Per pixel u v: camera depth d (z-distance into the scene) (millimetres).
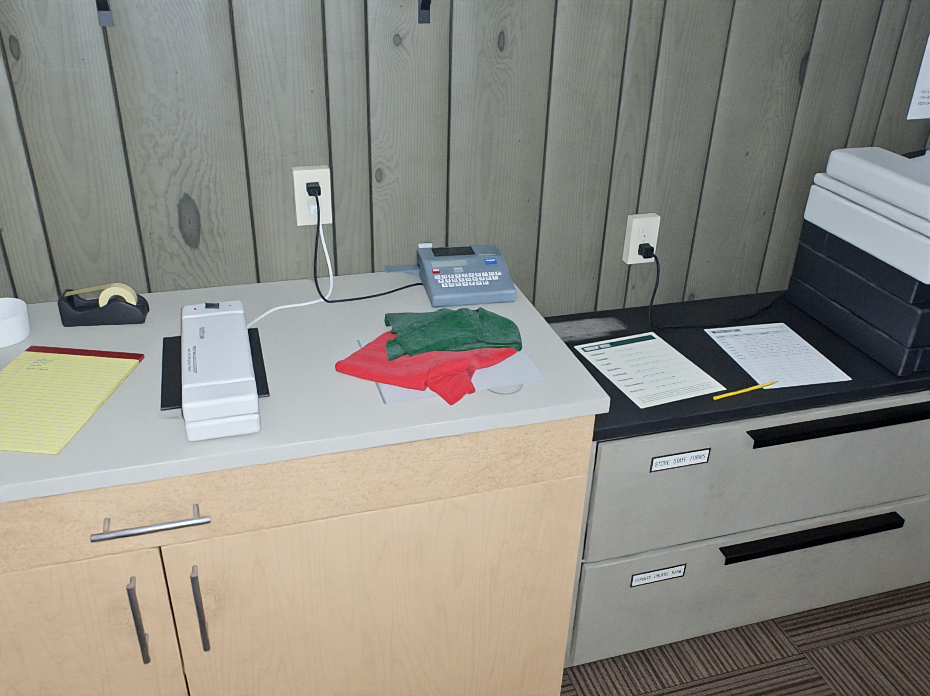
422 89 1687
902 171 1783
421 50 1649
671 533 1836
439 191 1803
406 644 1576
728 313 2088
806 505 1931
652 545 1836
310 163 1691
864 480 1951
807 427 1770
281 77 1595
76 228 1616
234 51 1553
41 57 1461
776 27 1855
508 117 1769
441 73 1683
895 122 2077
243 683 1498
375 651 1560
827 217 1968
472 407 1373
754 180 2034
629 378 1788
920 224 1710
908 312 1773
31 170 1547
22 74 1465
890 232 1788
